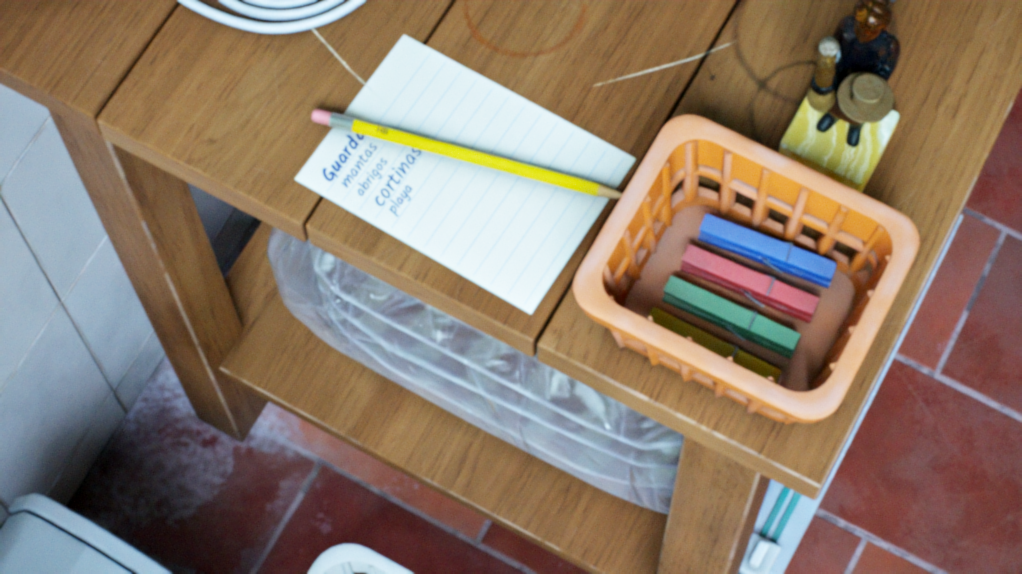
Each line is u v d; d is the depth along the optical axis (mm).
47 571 1352
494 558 1698
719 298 950
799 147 989
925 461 1732
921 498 1717
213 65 1029
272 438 1746
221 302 1527
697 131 942
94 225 1507
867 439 1741
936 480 1724
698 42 1032
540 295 971
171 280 1408
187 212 1377
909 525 1707
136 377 1737
